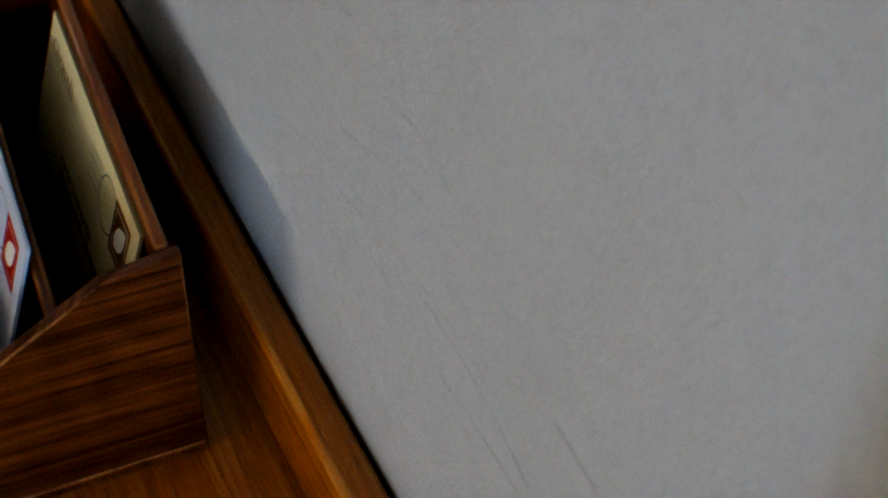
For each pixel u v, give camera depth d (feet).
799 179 0.711
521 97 0.995
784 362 0.778
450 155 1.160
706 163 0.791
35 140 2.173
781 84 0.700
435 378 1.385
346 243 1.533
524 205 1.050
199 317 2.110
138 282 1.629
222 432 1.956
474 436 1.328
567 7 0.888
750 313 0.796
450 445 1.408
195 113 2.078
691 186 0.814
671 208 0.844
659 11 0.787
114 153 1.775
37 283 1.689
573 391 1.072
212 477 1.900
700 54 0.761
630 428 0.996
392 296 1.434
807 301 0.738
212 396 2.002
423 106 1.183
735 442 0.858
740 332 0.813
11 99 2.269
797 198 0.718
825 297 0.721
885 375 0.692
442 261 1.259
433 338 1.352
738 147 0.755
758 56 0.711
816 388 0.755
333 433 1.727
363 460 1.700
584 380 1.046
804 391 0.767
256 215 1.905
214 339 2.080
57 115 2.039
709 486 0.909
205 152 2.097
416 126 1.214
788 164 0.716
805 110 0.688
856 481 0.745
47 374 1.674
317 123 1.494
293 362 1.806
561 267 1.022
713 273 0.821
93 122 1.863
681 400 0.909
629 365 0.966
